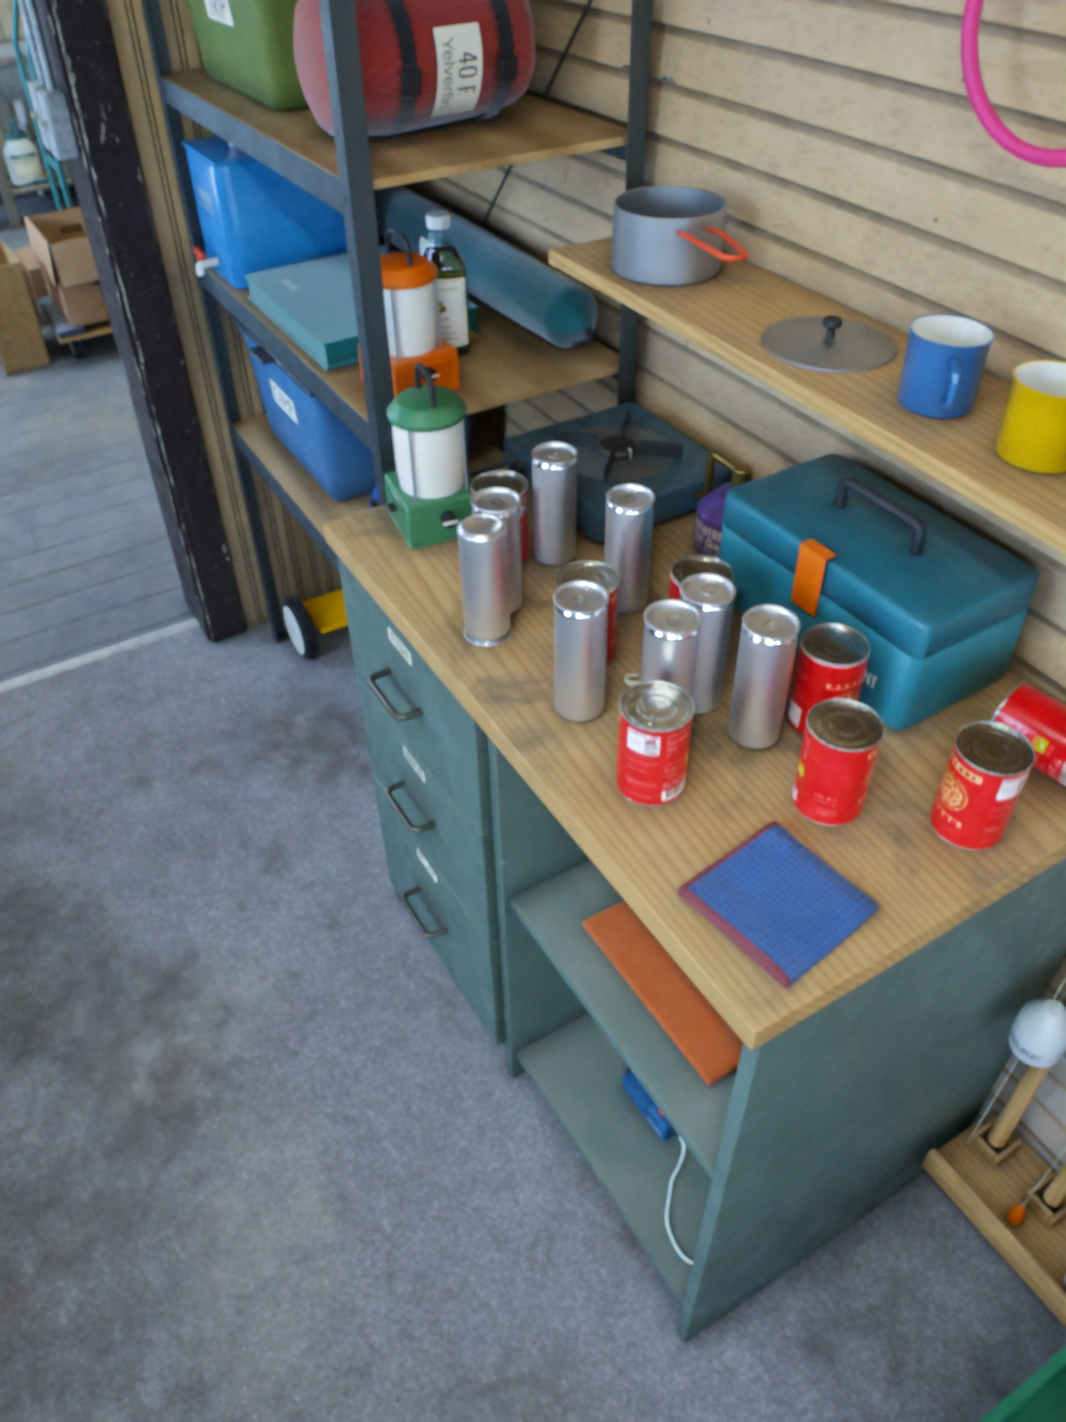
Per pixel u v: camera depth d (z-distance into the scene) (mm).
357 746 2431
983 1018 1308
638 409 1653
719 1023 1318
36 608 2859
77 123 1925
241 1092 1796
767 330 1229
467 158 1384
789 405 1460
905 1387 1438
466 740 1324
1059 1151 1496
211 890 2125
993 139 969
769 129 1303
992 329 1134
